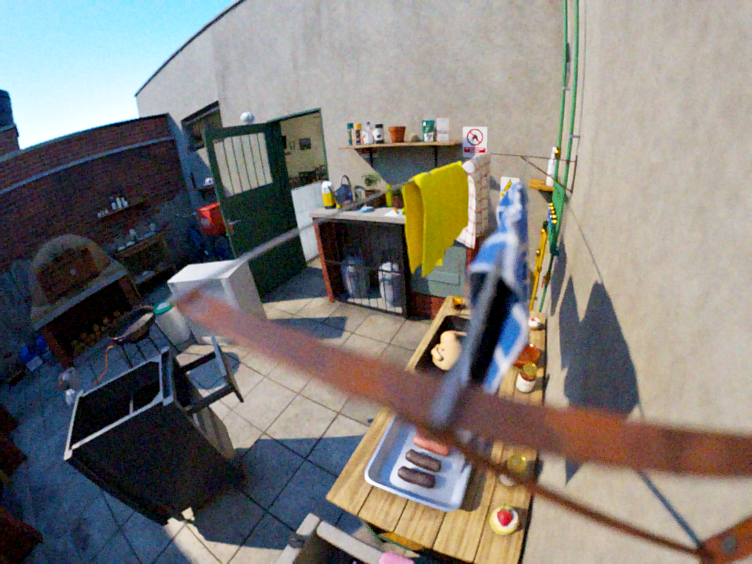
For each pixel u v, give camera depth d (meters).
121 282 2.415
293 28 1.997
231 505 1.157
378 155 2.418
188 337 2.464
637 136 0.394
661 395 0.244
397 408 0.085
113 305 2.778
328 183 2.427
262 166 2.755
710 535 0.098
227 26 2.163
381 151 2.389
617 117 0.504
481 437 0.075
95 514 0.804
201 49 2.437
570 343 0.775
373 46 1.899
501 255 0.173
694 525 0.119
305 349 0.110
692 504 0.133
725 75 0.138
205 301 0.145
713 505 0.110
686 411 0.190
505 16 1.454
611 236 0.537
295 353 0.108
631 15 0.331
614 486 0.277
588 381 0.527
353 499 0.667
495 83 1.753
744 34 0.094
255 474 1.353
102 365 1.969
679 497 0.152
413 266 0.561
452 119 2.019
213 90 2.714
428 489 0.694
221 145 3.134
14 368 1.456
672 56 0.229
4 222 1.262
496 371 0.212
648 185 0.354
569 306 0.895
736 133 0.142
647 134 0.349
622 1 0.356
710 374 0.169
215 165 2.230
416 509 0.644
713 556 0.081
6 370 1.330
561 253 1.271
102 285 2.146
